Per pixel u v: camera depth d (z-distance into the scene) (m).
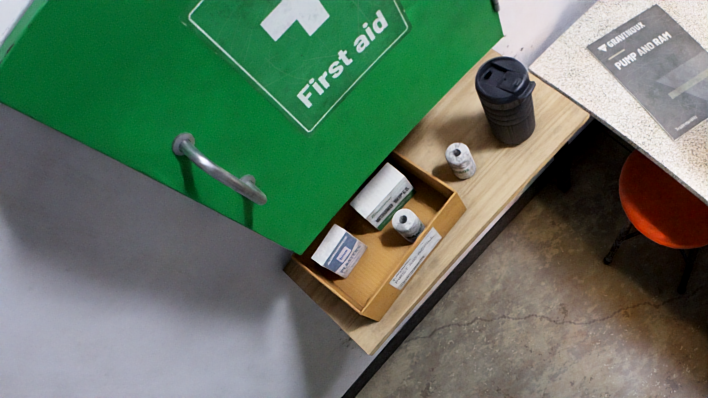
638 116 1.028
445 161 0.962
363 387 1.919
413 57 0.601
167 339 0.896
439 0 0.549
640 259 1.738
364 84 0.578
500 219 1.733
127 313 0.769
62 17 0.274
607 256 1.705
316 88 0.527
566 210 1.789
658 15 1.015
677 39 1.007
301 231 0.707
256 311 1.065
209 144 0.475
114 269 0.686
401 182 0.902
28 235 0.529
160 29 0.343
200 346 0.993
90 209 0.582
